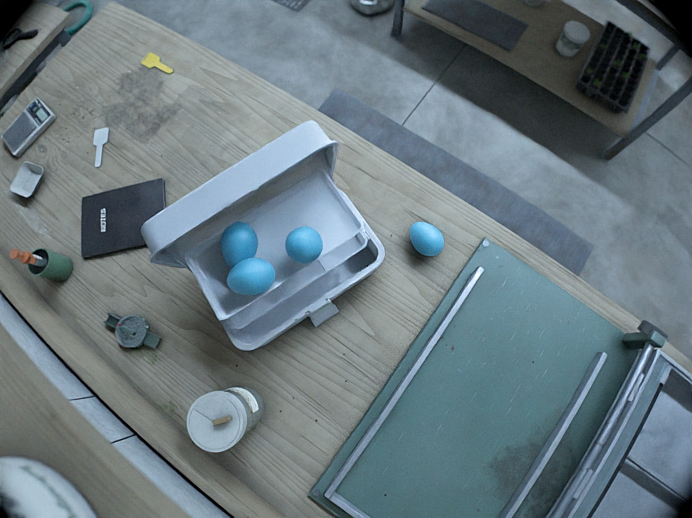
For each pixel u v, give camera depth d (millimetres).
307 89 1832
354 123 1774
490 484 637
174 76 864
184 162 810
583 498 552
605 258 1595
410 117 1777
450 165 1710
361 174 788
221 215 668
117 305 745
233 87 848
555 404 662
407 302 726
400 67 1844
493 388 674
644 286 1560
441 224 758
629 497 586
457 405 670
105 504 205
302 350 713
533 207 1653
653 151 1704
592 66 1546
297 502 653
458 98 1793
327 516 646
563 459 640
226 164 804
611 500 588
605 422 592
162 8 2011
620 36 1572
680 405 617
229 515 586
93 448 213
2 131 861
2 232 794
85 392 620
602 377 669
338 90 1818
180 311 737
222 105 838
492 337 694
